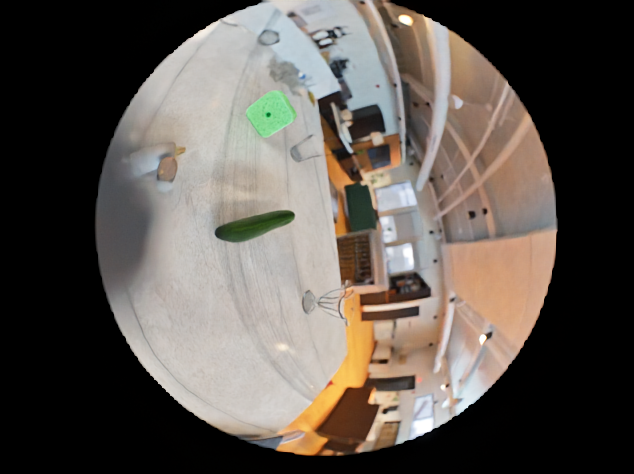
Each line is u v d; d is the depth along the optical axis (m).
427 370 2.554
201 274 0.144
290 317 0.288
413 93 2.876
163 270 0.088
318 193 0.565
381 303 3.604
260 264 0.256
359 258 1.748
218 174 0.195
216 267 0.171
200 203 0.161
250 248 0.242
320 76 0.657
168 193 0.108
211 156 0.179
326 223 0.581
